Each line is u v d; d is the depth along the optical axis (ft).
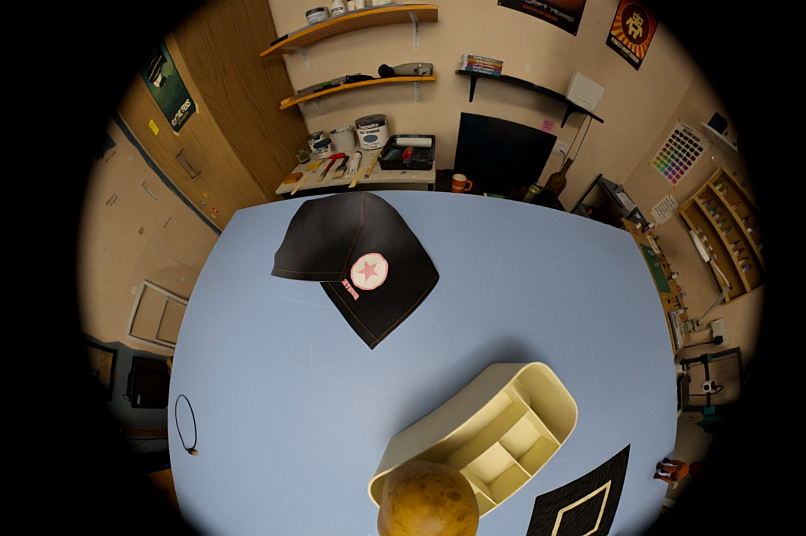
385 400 0.613
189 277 1.814
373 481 0.268
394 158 2.010
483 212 1.141
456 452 0.364
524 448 0.349
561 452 0.402
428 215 1.118
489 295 0.849
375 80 1.446
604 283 0.860
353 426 0.542
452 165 3.346
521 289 0.861
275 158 1.946
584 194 3.167
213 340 0.641
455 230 1.055
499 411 0.435
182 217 1.493
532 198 2.522
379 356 0.710
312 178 2.150
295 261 0.941
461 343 0.738
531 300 0.828
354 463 0.445
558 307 0.800
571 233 1.080
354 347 0.726
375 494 0.237
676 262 1.145
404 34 1.112
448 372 0.676
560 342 0.704
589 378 0.579
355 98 2.065
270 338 0.711
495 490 0.249
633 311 0.729
